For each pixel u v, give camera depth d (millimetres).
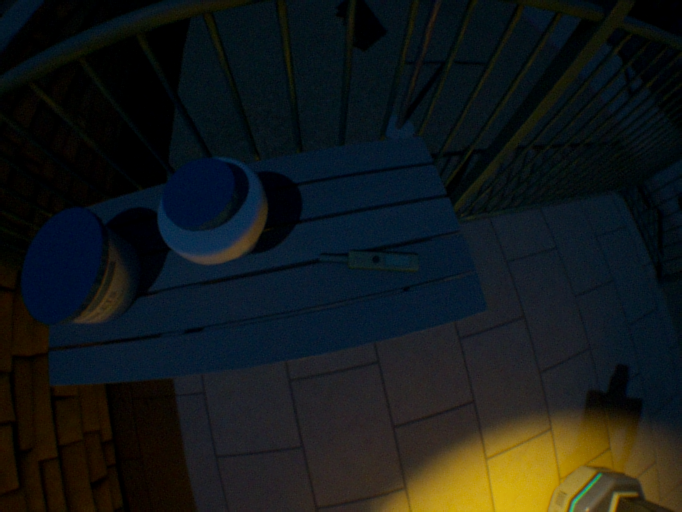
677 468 814
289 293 467
